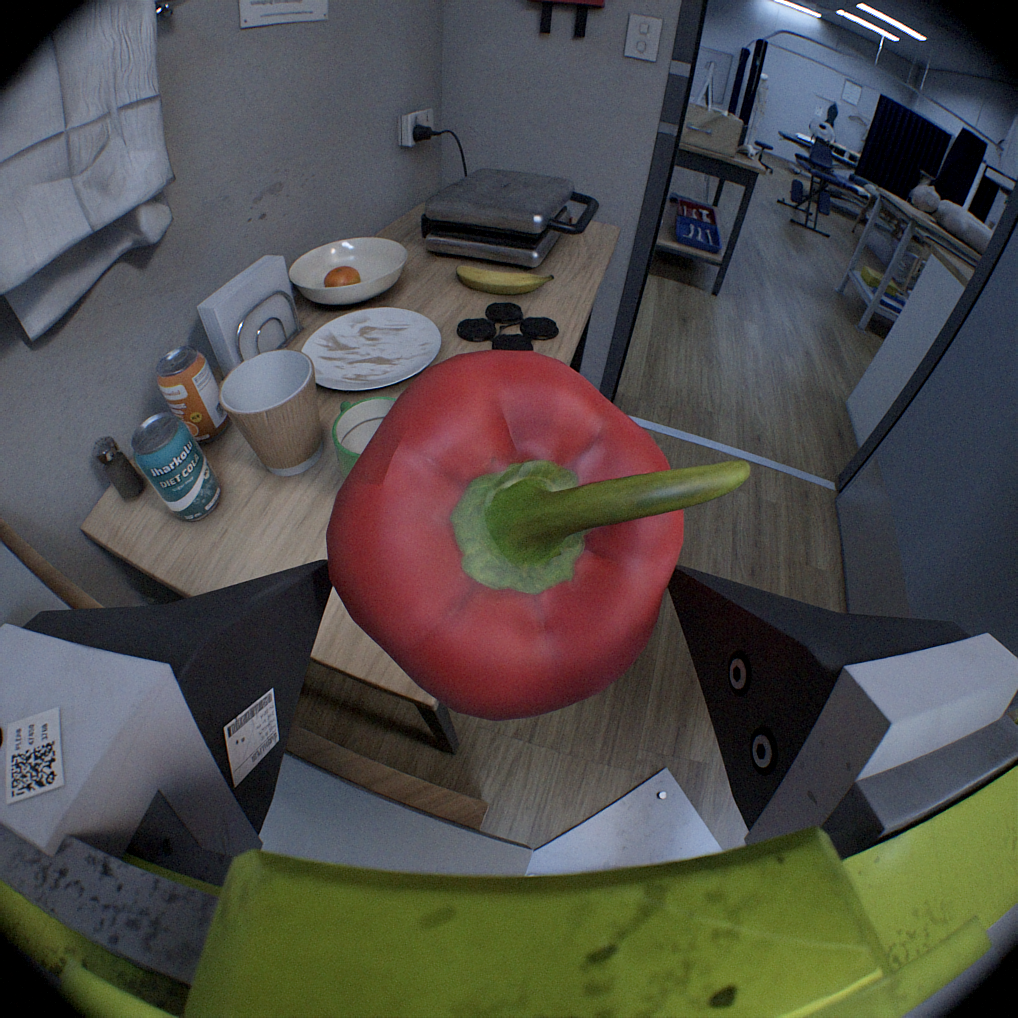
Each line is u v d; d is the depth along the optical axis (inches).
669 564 3.87
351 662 14.87
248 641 2.51
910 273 117.55
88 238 12.39
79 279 12.57
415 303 27.95
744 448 64.11
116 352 16.92
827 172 176.96
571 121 34.88
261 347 23.19
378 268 29.27
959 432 33.60
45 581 10.01
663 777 37.74
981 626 25.85
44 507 14.78
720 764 38.80
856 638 2.23
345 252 28.97
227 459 19.65
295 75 18.88
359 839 6.80
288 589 3.17
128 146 10.50
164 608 2.43
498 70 32.04
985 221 136.43
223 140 17.20
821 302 101.24
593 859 33.23
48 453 14.47
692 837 34.26
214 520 17.67
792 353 82.26
